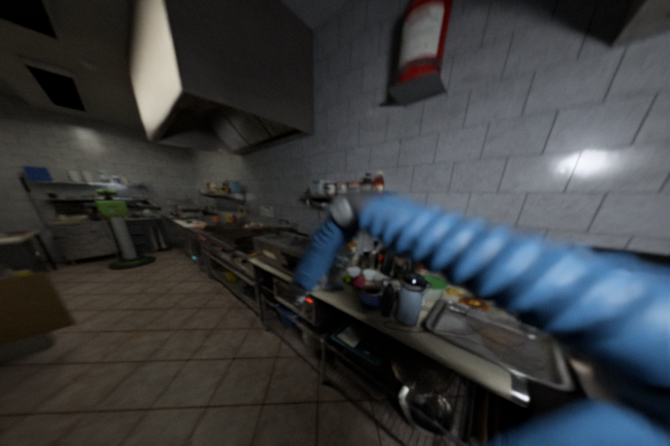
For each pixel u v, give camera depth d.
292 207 1.953
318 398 1.050
